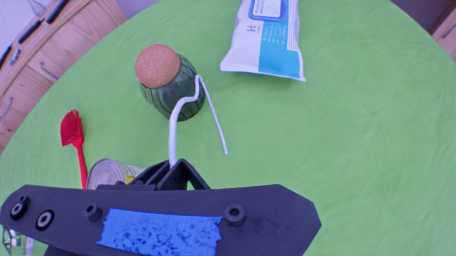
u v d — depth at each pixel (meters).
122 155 0.345
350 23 0.387
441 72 0.320
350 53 0.359
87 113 0.389
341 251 0.252
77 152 0.349
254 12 0.312
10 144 0.415
